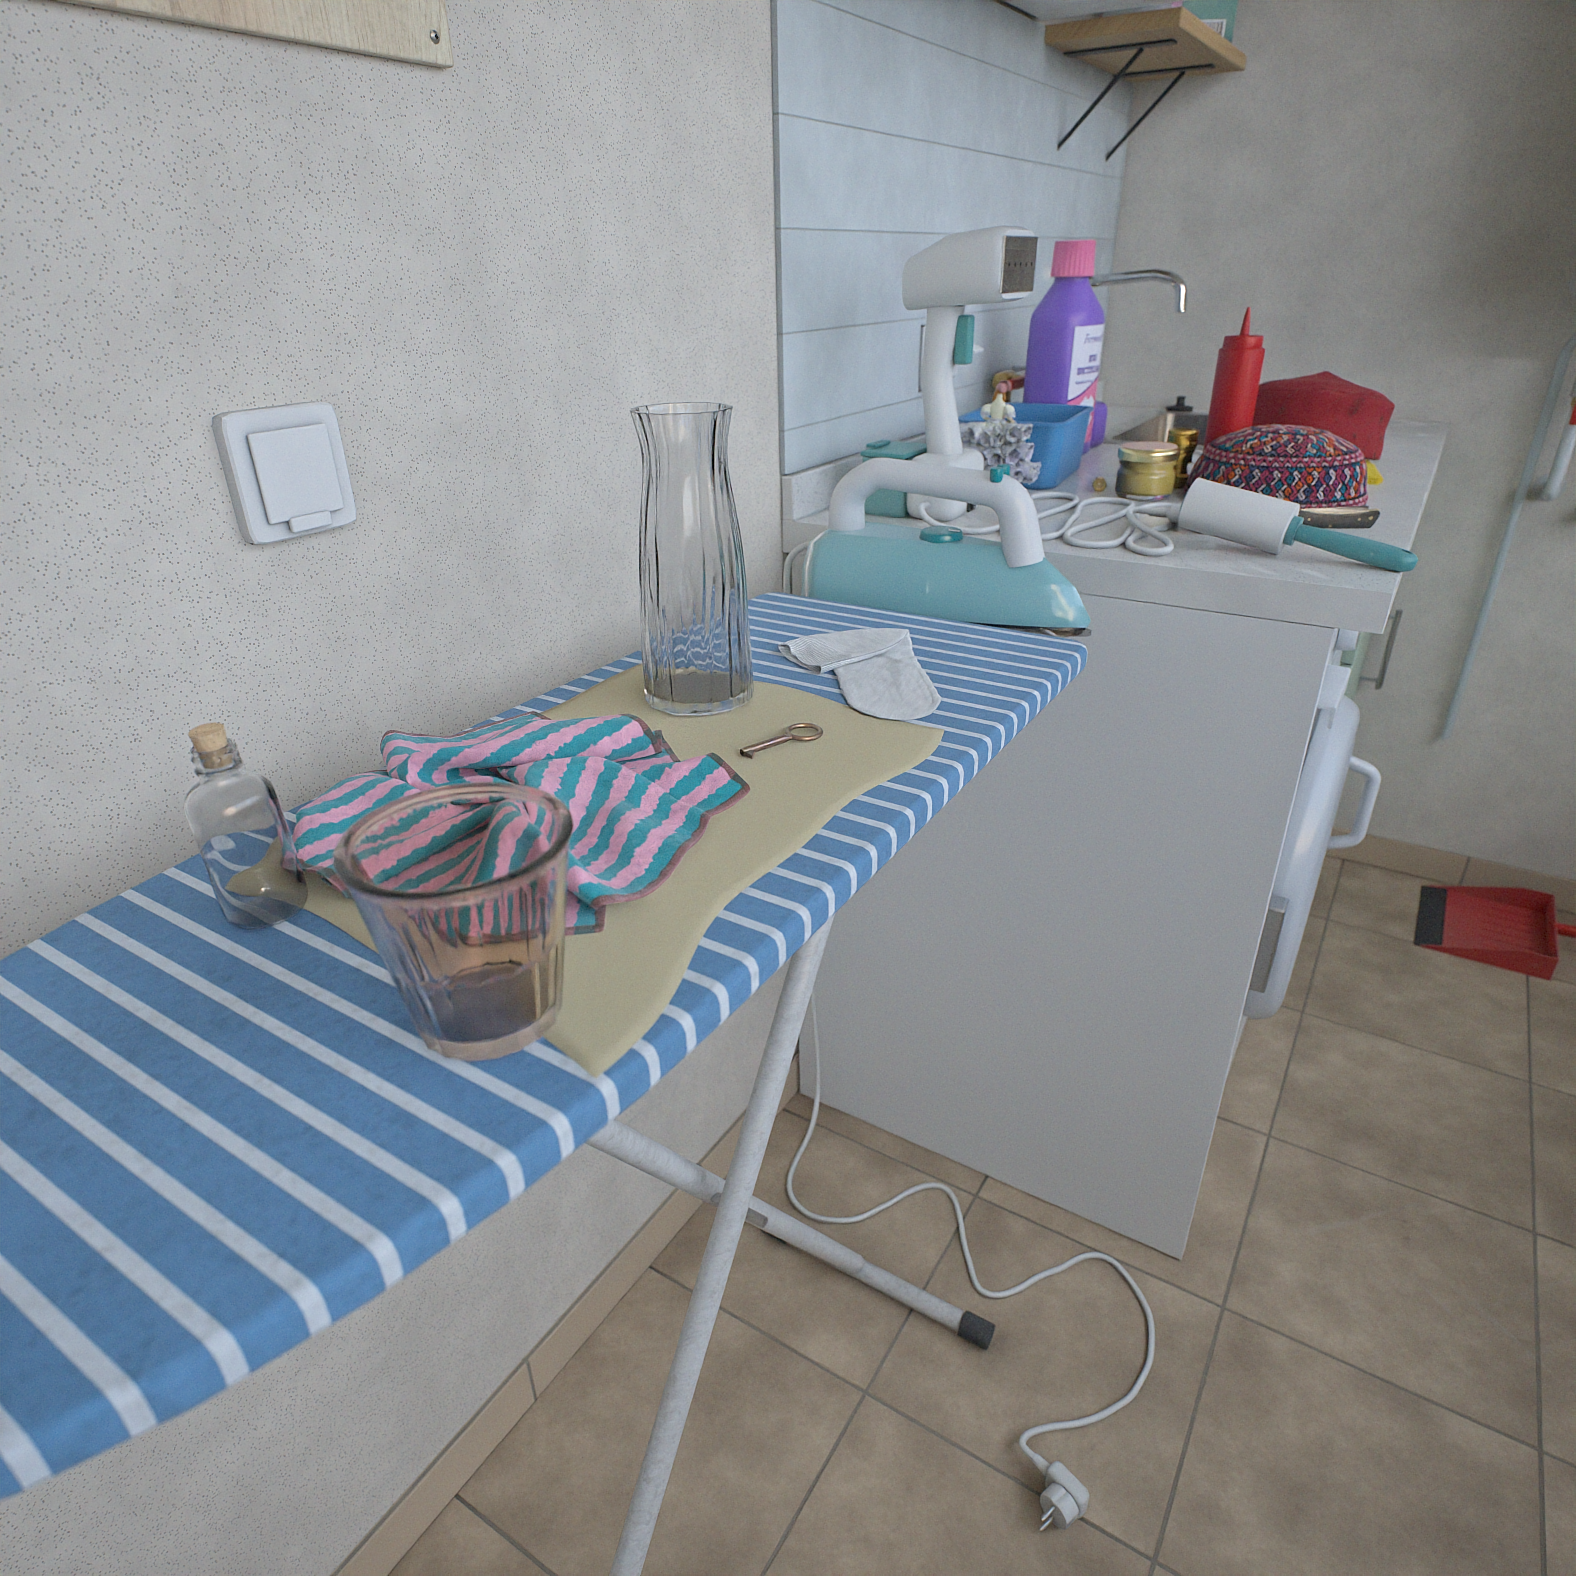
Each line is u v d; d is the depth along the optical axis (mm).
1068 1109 1322
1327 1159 1468
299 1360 865
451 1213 351
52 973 469
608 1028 426
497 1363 1109
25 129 514
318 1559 942
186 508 624
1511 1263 1311
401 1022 434
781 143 1019
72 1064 414
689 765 607
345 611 734
